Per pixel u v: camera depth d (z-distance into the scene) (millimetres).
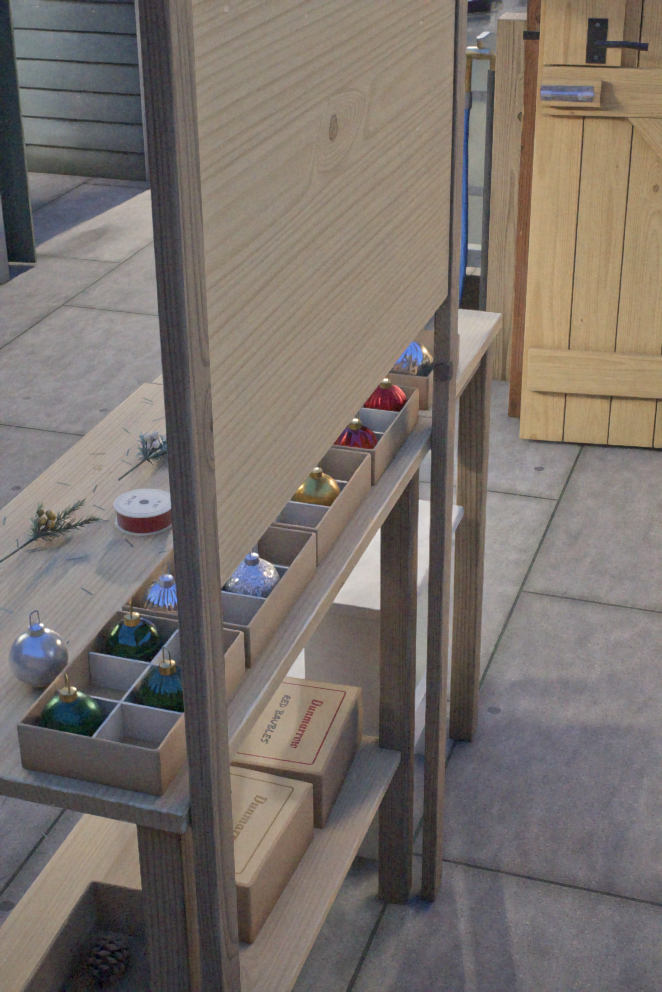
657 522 3573
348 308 1552
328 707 2232
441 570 2152
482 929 2376
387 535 2132
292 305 1384
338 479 1925
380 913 2410
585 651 3082
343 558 1761
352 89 1467
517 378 4041
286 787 2065
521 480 3778
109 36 6055
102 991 1855
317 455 1518
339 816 2157
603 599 3263
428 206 1807
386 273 1671
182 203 1107
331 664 2375
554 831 2584
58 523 1815
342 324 1539
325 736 2168
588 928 2376
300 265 1390
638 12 3438
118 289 5082
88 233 5644
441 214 1874
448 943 2350
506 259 4183
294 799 2042
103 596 1689
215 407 1235
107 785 1388
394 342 1743
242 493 1324
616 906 2419
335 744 2152
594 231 3681
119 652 1506
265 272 1304
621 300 3747
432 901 2428
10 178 5175
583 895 2443
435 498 2104
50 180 6306
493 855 2531
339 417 1573
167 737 1369
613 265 3711
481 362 2469
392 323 1723
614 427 3901
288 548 1729
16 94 5039
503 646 3102
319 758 2123
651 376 3798
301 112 1337
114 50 6069
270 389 1357
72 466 1986
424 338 2284
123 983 1867
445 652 2241
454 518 2531
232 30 1163
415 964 2311
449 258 1944
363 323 1611
